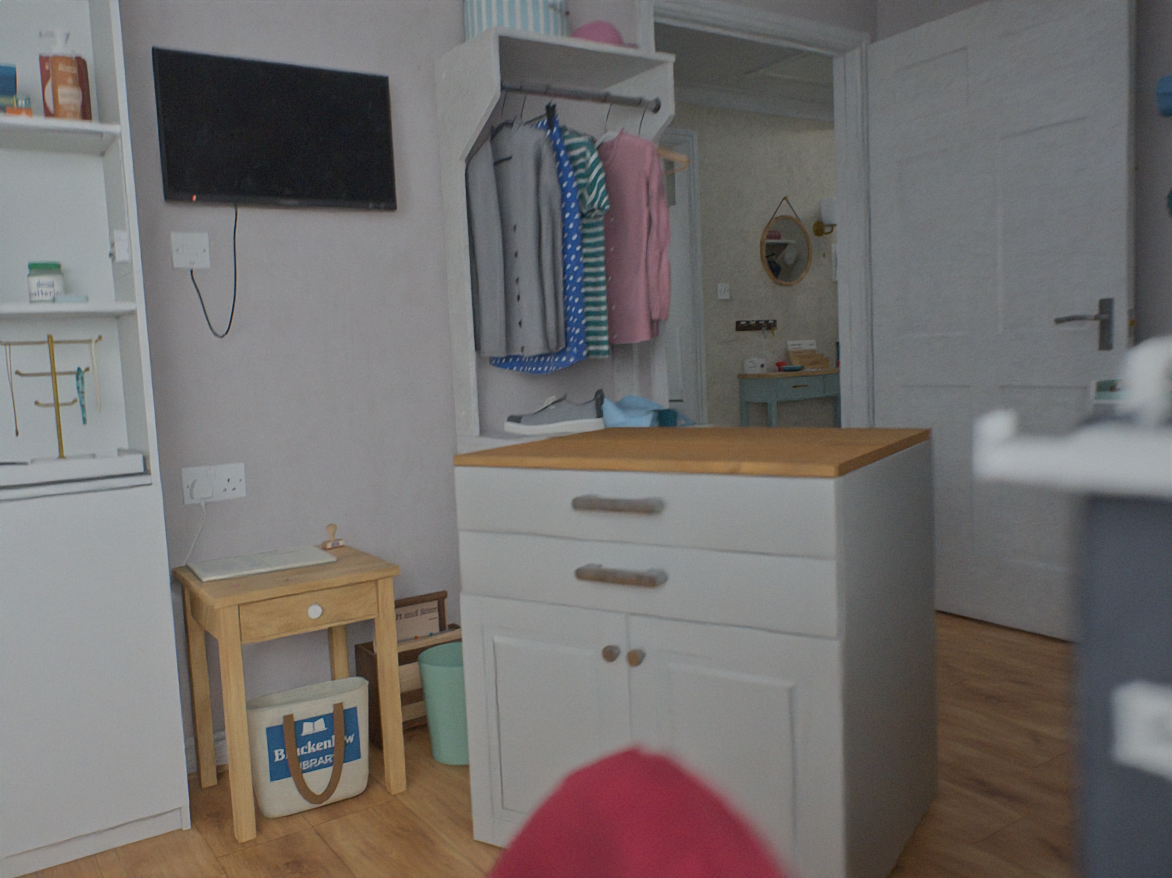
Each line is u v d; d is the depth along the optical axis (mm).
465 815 2085
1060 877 1746
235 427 2370
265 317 2398
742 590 1600
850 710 1570
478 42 2395
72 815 1937
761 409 5430
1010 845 1861
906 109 3354
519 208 2373
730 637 1618
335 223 2485
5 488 1902
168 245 2264
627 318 2599
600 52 2530
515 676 1872
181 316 2288
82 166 2128
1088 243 2861
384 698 2183
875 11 3591
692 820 377
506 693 1888
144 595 1992
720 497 1604
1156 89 2713
